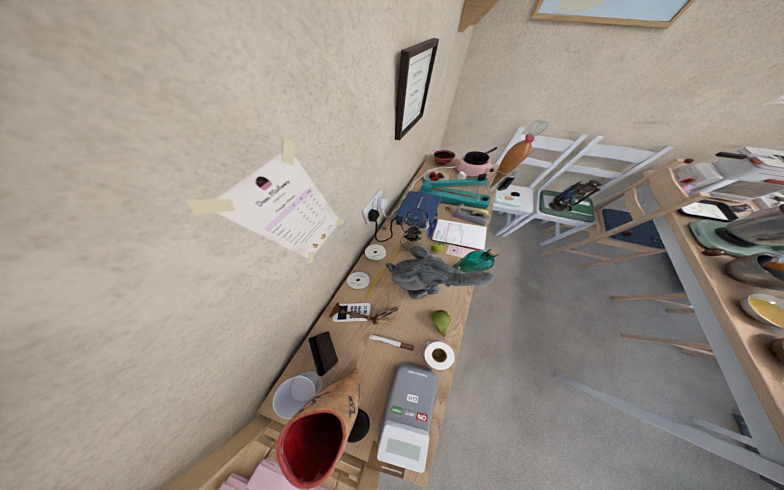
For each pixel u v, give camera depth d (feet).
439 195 2.393
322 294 1.597
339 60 0.750
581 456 2.846
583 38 2.324
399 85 1.220
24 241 0.317
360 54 0.840
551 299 4.258
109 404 0.526
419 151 2.635
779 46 2.007
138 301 0.490
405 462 1.046
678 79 2.415
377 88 1.070
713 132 2.793
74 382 0.444
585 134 3.198
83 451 0.517
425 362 1.466
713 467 2.794
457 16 1.765
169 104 0.399
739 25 1.960
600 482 2.699
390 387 1.363
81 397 0.466
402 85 1.215
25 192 0.301
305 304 1.383
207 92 0.444
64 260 0.361
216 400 0.929
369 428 1.247
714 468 2.789
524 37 2.451
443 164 3.029
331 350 1.428
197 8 0.380
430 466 1.152
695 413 3.146
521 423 3.053
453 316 1.670
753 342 1.711
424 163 3.073
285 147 0.686
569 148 3.422
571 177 4.141
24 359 0.367
